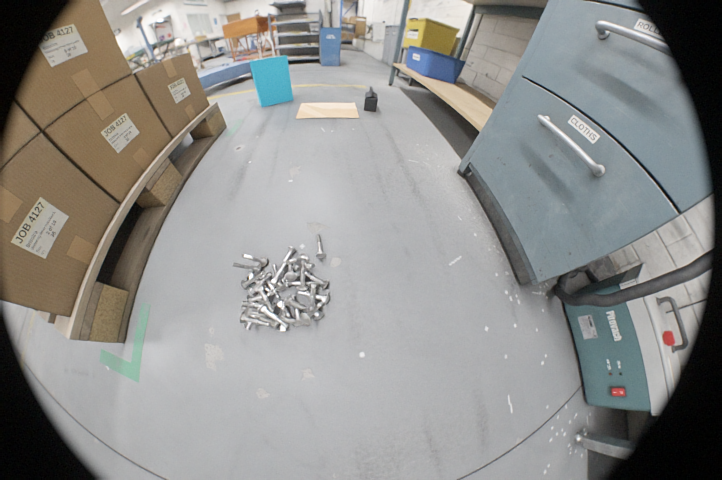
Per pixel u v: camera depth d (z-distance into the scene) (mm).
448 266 393
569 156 201
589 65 101
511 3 379
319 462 157
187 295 294
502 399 215
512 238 383
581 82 131
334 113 796
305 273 334
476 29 754
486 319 321
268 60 659
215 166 531
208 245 368
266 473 129
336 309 325
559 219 240
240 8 4154
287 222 426
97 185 179
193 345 241
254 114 781
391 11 2067
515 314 325
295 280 349
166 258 330
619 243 118
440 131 812
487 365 263
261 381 233
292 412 209
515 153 338
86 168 143
